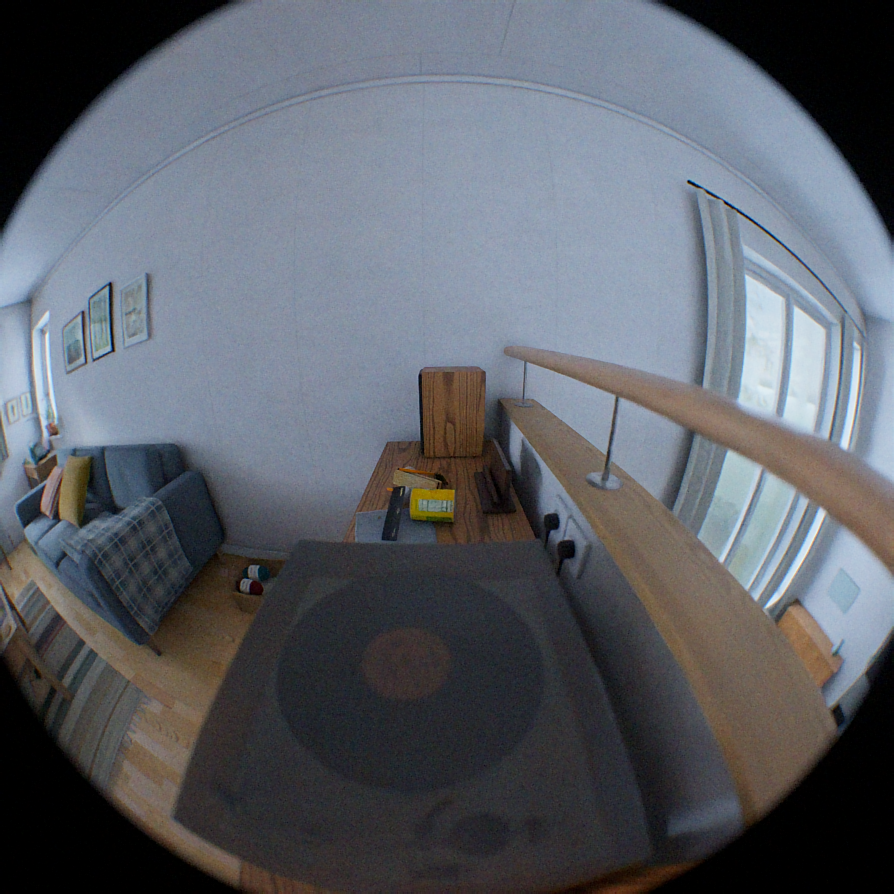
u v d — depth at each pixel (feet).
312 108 2.292
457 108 2.458
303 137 2.521
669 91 1.242
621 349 3.741
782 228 2.466
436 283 3.460
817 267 2.535
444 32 1.161
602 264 3.324
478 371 3.160
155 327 3.384
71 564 1.863
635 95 1.715
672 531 1.183
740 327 3.218
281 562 4.386
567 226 3.153
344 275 3.384
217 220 2.890
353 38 1.099
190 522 3.728
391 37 1.202
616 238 3.169
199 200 2.686
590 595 1.425
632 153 2.573
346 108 2.367
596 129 2.467
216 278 3.239
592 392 3.965
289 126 2.393
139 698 1.532
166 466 3.684
